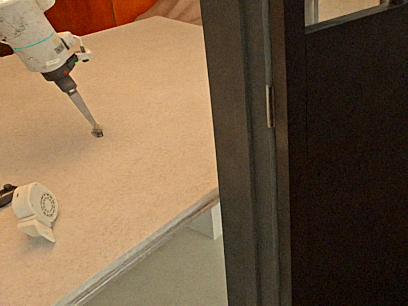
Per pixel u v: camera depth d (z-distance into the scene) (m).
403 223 1.476
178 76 1.879
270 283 1.169
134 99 1.698
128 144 1.435
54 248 1.067
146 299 1.571
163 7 3.132
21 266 1.026
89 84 1.803
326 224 1.184
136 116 1.588
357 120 1.116
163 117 1.583
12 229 1.122
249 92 0.988
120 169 1.322
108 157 1.374
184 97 1.716
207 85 1.808
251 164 1.053
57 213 1.167
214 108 1.064
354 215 1.264
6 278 1.000
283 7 0.858
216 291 1.594
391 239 1.449
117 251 1.056
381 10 1.068
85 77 1.858
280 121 0.965
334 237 1.225
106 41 2.215
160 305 1.551
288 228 1.057
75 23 3.257
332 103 1.032
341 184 1.181
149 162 1.352
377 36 1.078
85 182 1.272
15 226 1.130
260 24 0.910
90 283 0.999
